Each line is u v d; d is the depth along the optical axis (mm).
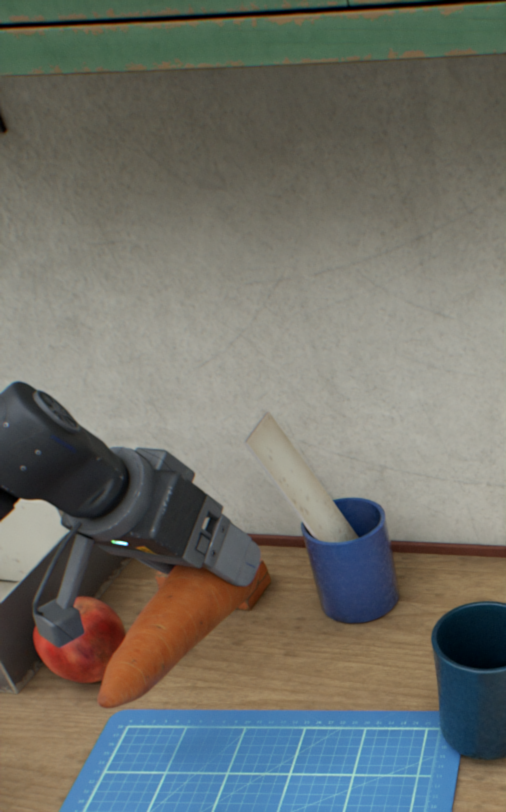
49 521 913
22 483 638
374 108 712
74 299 864
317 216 772
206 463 953
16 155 790
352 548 836
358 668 847
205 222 794
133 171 778
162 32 515
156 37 517
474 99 695
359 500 882
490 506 920
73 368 912
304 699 823
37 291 866
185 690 845
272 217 780
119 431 949
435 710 800
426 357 832
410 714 794
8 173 801
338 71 701
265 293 823
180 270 825
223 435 927
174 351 878
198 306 844
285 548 993
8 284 867
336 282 804
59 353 904
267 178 760
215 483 968
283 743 783
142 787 761
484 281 779
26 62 539
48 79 746
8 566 968
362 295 807
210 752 782
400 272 788
